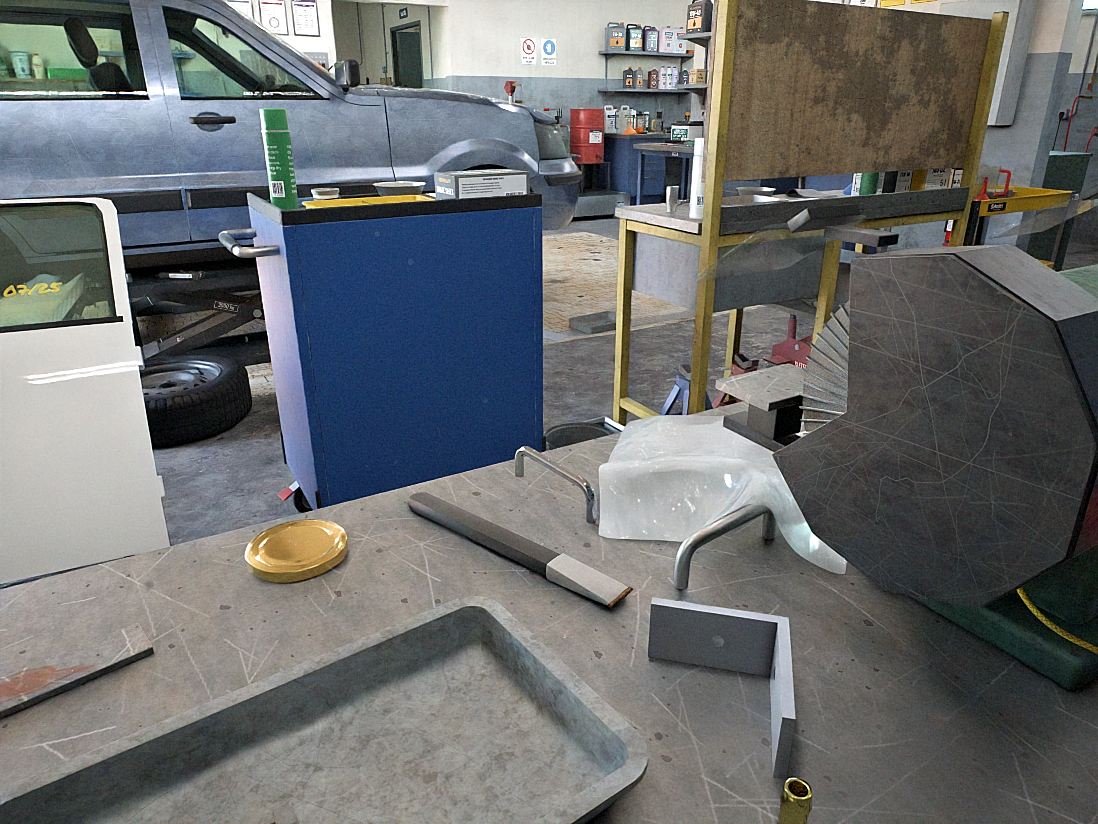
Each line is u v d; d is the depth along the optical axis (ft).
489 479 2.080
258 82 15.171
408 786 1.135
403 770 1.163
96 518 6.415
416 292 6.179
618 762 1.111
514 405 7.054
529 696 1.291
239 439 9.363
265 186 11.023
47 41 19.636
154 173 10.357
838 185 17.047
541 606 1.552
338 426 6.213
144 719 1.262
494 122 12.773
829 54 7.686
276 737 1.211
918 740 1.221
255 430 9.623
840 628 1.486
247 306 11.969
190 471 8.541
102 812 1.073
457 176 6.111
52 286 6.787
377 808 1.099
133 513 6.547
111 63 10.328
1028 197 10.234
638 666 1.386
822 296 8.761
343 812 1.093
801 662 1.395
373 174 11.840
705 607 1.353
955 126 9.105
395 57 31.562
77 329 6.686
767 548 1.756
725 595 1.587
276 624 1.497
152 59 10.138
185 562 1.700
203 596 1.582
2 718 1.262
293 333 5.882
